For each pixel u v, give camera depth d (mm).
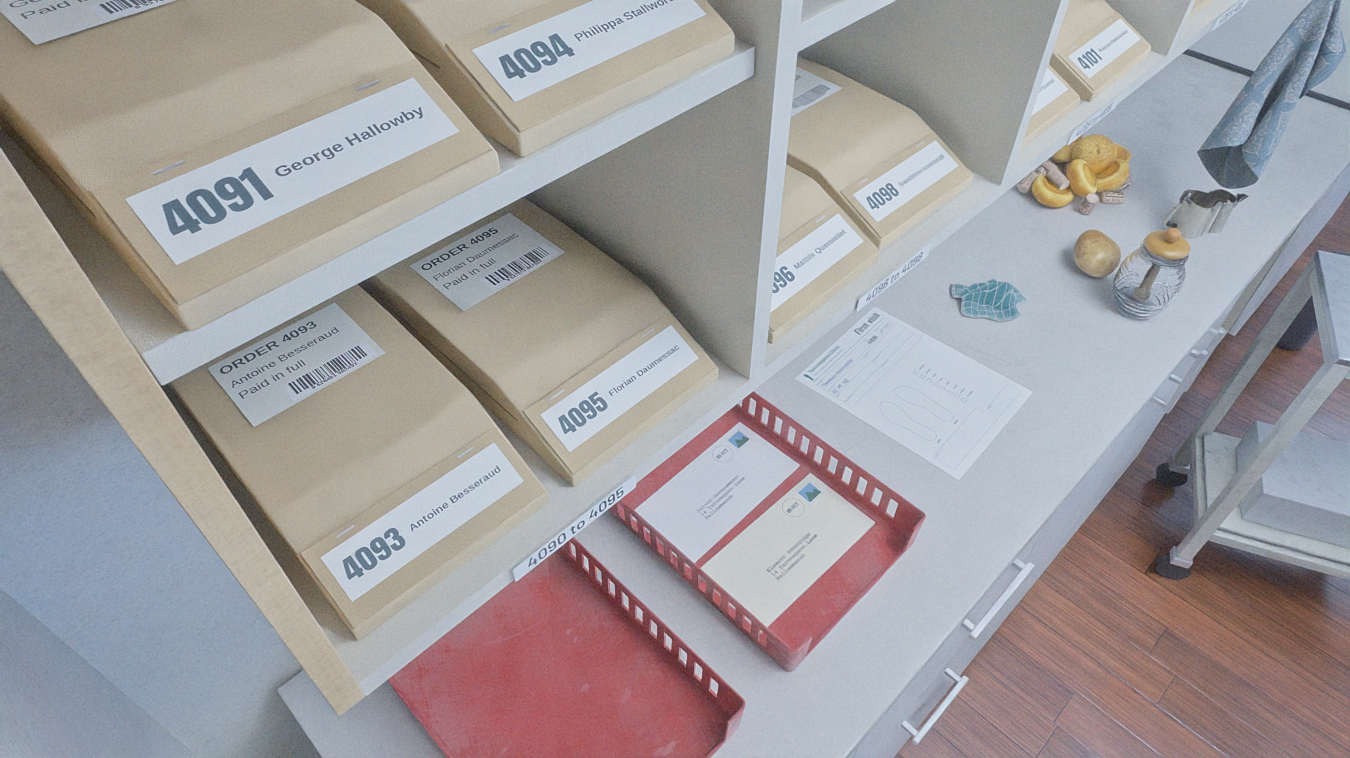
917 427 1234
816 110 856
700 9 469
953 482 1170
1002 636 1930
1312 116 1804
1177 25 1014
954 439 1219
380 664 522
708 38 463
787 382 1295
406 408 594
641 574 1075
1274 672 1873
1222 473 1966
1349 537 1808
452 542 559
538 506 593
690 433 655
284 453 566
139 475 726
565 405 618
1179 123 1787
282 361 619
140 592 792
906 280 1453
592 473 616
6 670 570
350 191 361
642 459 627
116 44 380
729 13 492
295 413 589
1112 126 1780
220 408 590
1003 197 1613
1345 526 1792
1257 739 1777
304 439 574
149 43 382
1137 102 1845
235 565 392
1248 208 1588
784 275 722
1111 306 1408
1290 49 1312
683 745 930
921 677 1253
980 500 1150
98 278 353
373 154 371
